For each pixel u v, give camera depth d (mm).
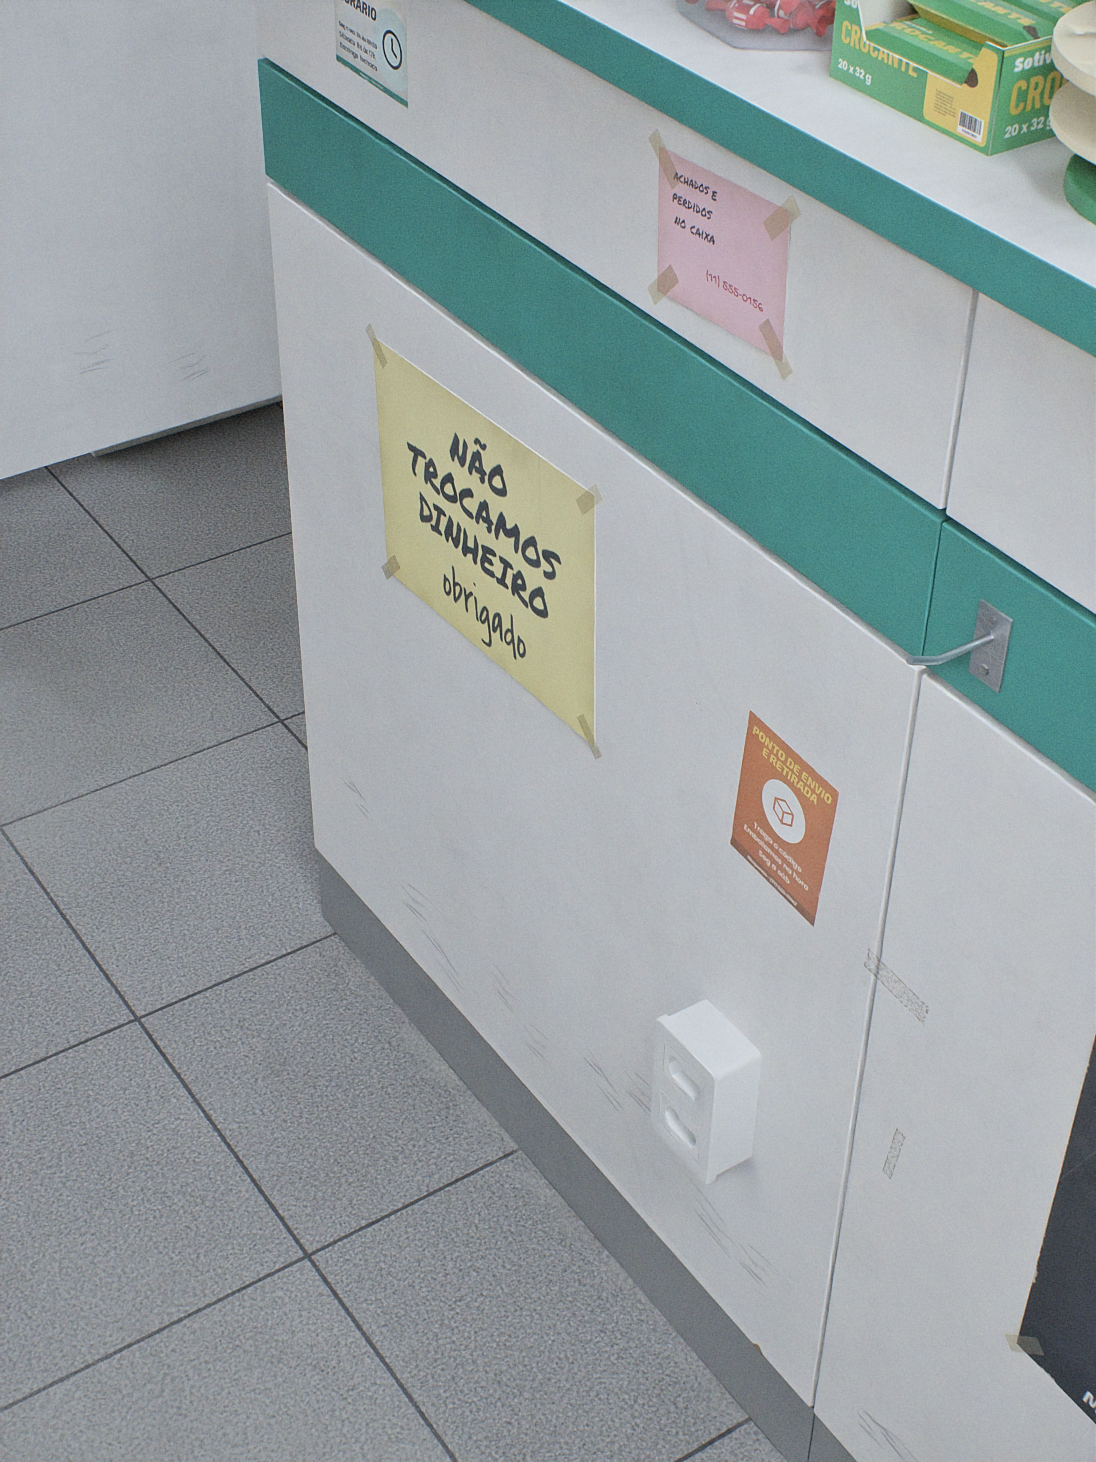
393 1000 2135
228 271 2771
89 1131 1998
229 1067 2063
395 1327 1833
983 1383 1430
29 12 2444
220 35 2591
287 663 2570
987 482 1120
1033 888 1204
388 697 1876
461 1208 1933
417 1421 1761
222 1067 2062
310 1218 1922
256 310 2827
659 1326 1837
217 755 2433
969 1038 1307
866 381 1176
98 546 2762
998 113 1084
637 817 1567
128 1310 1843
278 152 1692
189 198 2684
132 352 2754
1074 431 1054
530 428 1505
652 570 1432
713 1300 1748
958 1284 1414
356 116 1563
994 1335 1398
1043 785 1166
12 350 2656
